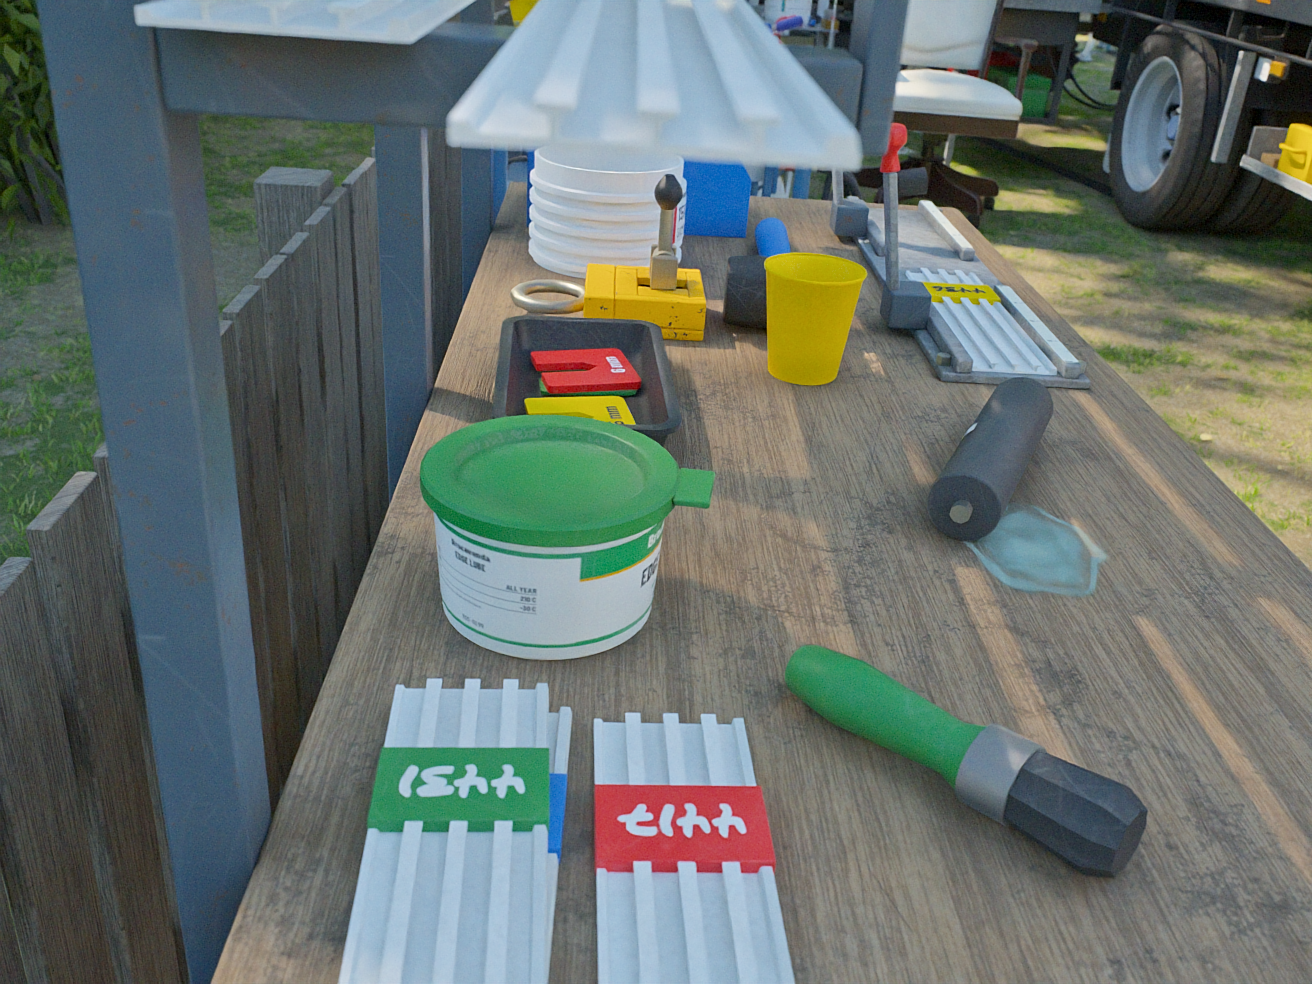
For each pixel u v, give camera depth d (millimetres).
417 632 603
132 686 999
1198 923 464
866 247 1277
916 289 1043
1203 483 822
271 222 1663
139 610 404
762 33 326
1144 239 4658
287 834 474
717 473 787
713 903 454
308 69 327
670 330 1002
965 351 969
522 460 619
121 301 355
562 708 547
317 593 1665
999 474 719
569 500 583
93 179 339
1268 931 462
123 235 346
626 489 598
